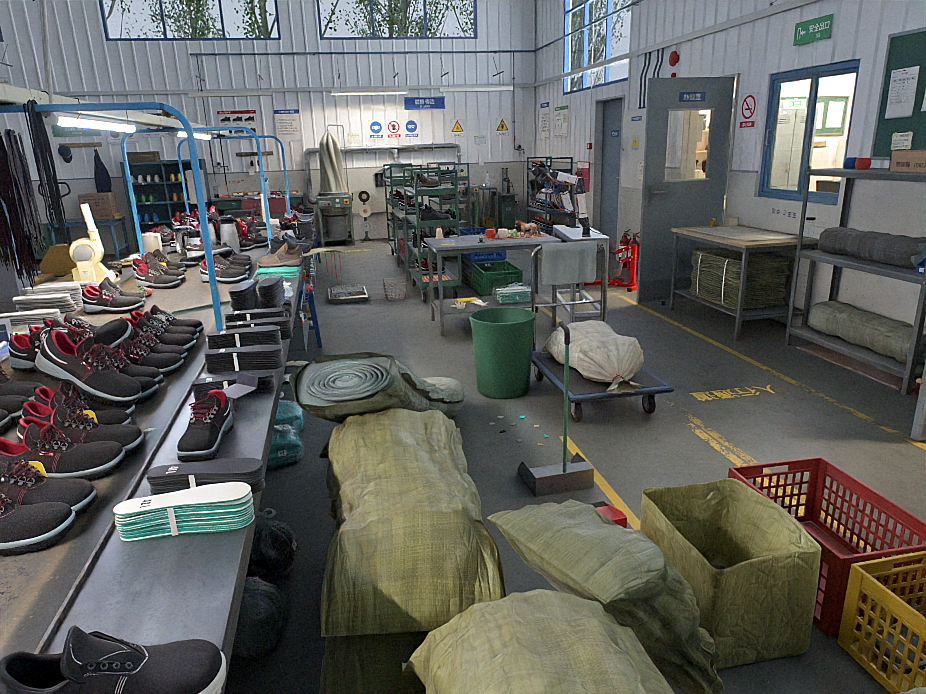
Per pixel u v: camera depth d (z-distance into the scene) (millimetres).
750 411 3758
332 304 6716
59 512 1360
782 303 5249
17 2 9534
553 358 4167
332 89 10053
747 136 5771
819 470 2577
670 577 1569
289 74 10501
